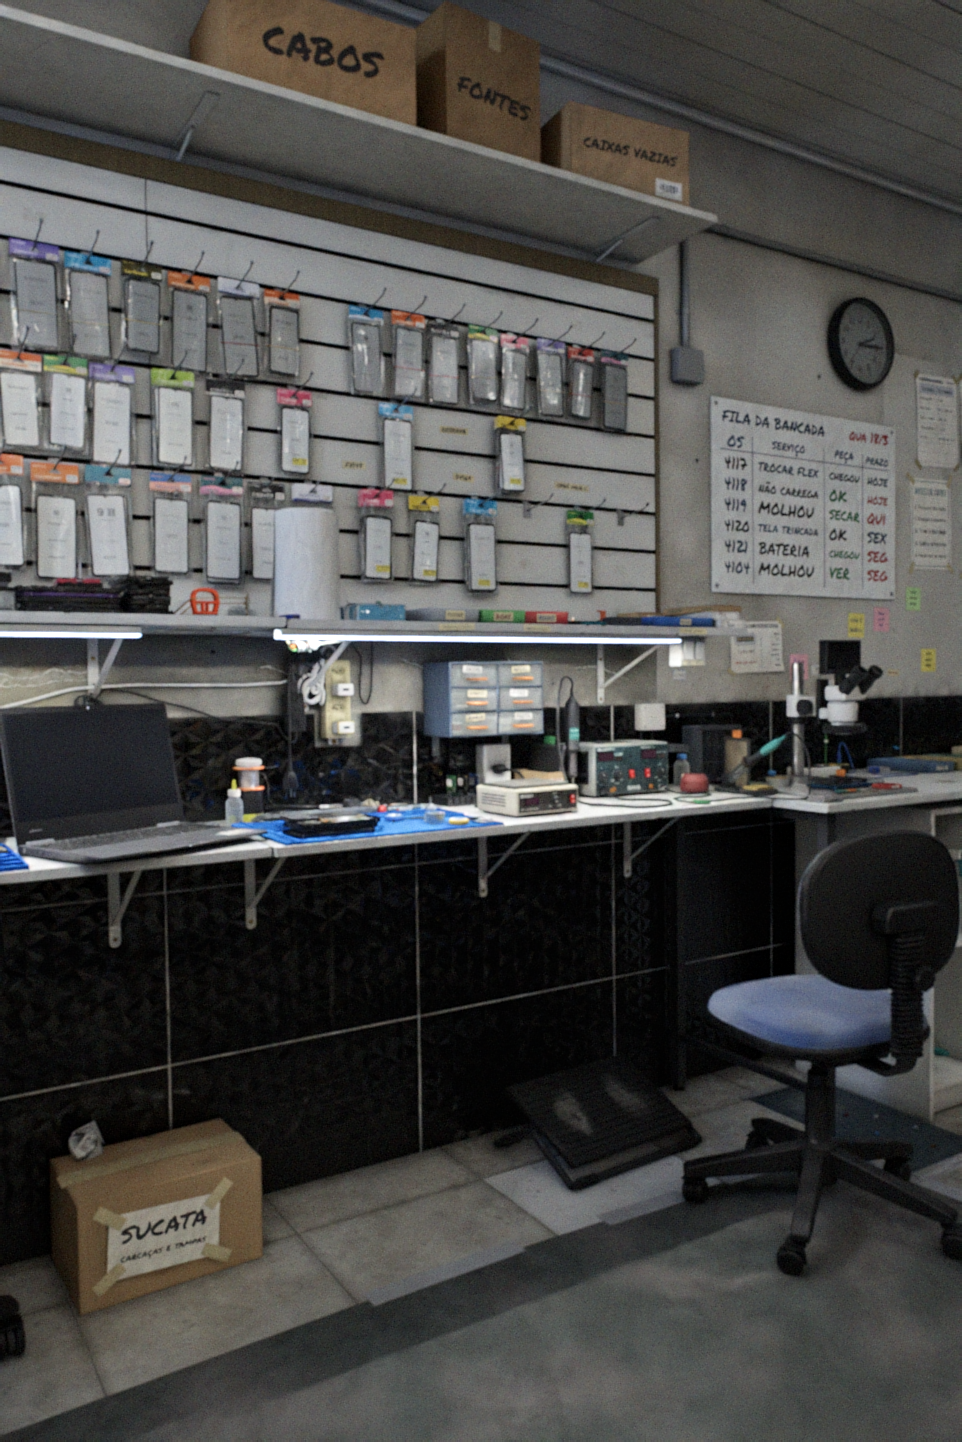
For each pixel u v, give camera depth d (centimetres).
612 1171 242.8
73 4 210.0
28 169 204.9
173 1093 225.5
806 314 319.6
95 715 201.7
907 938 200.2
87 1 211.4
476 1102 265.2
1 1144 208.2
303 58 205.4
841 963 200.0
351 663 245.1
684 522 296.6
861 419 333.6
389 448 245.5
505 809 228.6
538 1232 219.6
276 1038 237.3
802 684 278.2
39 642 210.0
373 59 212.6
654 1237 216.8
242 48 199.6
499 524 262.8
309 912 240.6
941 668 357.8
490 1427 162.2
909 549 347.5
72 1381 174.4
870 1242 213.8
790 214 314.9
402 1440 159.7
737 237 302.2
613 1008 287.2
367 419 243.5
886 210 337.1
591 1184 238.7
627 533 283.9
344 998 245.7
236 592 228.6
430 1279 202.6
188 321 220.4
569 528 273.9
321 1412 166.1
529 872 271.7
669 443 293.0
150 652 221.3
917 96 286.8
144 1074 222.3
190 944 226.6
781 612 317.5
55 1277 205.2
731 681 307.6
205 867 227.8
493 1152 257.1
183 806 225.0
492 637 223.4
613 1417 164.1
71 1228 194.9
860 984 201.4
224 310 222.9
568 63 269.1
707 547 301.3
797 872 305.6
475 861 263.2
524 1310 192.3
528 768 268.7
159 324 215.6
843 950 200.1
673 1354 179.2
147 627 194.6
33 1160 211.4
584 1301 194.8
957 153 318.5
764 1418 163.4
